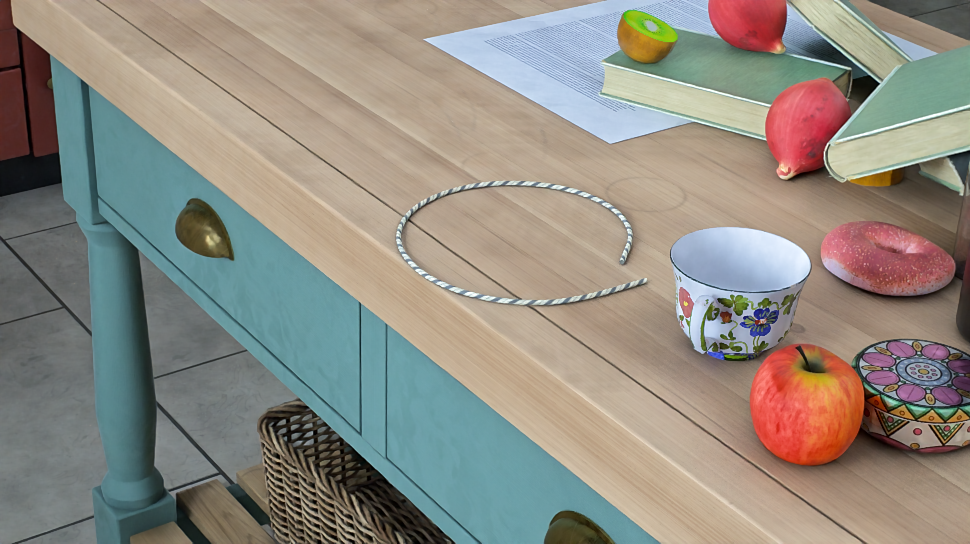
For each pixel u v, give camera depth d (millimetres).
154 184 1738
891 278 1234
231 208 1592
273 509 2099
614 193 1387
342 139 1467
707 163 1445
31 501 2518
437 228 1322
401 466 1433
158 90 1576
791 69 1548
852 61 1667
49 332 2952
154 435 2090
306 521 2021
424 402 1370
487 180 1402
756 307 1115
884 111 1351
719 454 1058
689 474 1039
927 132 1293
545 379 1144
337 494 1924
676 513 1057
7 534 2447
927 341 1109
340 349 1474
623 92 1558
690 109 1525
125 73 1633
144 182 1760
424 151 1450
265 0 1777
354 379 1466
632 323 1200
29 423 2700
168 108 1567
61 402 2757
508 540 1313
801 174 1431
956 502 1020
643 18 1552
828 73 1542
